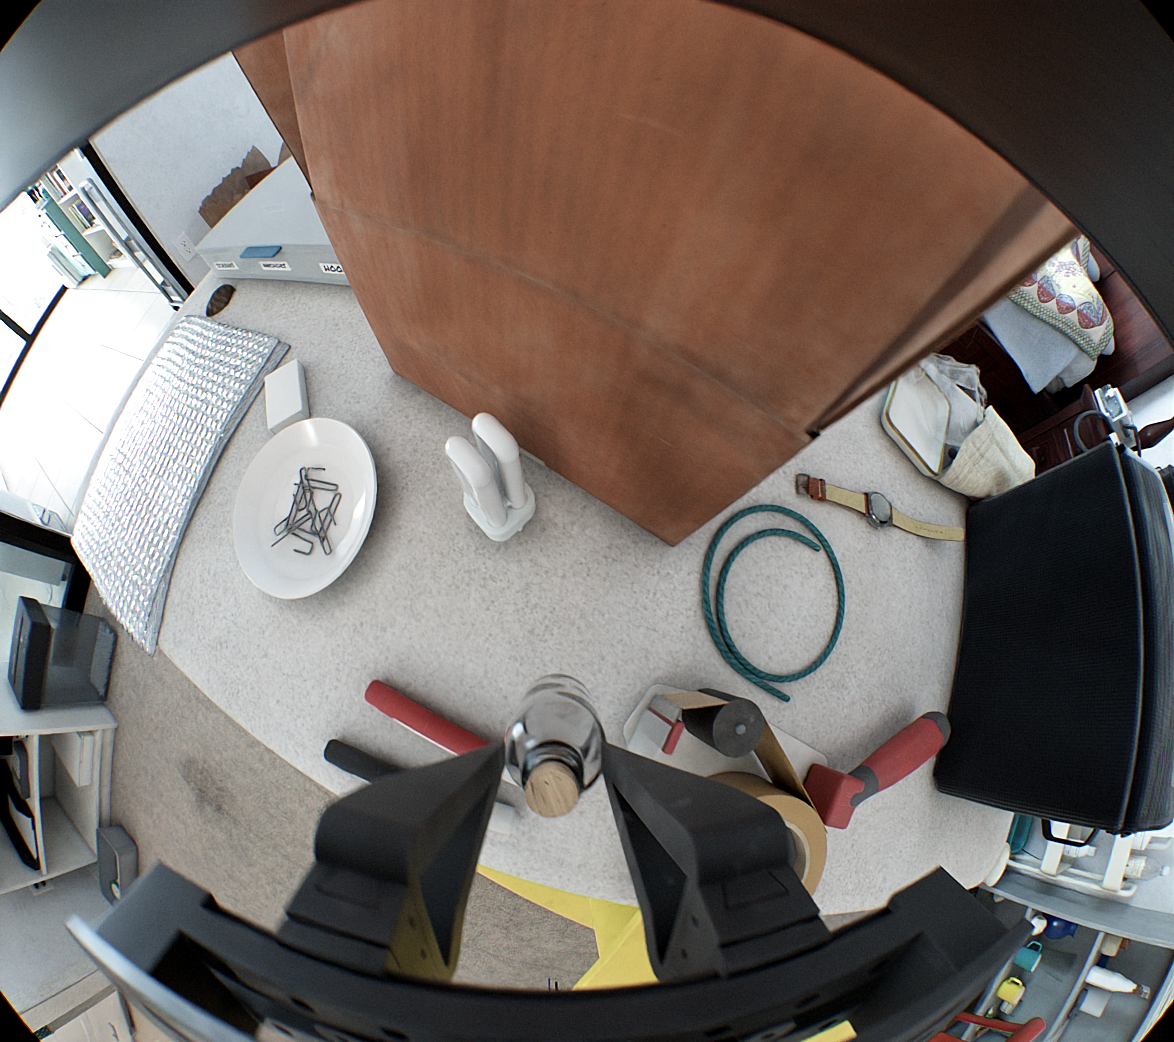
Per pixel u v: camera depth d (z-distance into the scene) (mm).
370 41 55
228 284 273
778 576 258
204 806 639
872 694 240
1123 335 570
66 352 949
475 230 109
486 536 244
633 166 73
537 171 84
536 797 91
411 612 225
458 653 222
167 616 193
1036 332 849
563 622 234
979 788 169
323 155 99
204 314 272
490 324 146
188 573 206
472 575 236
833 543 271
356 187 110
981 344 1040
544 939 695
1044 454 892
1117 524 117
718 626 244
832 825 175
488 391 188
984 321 1017
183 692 730
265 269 271
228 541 218
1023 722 157
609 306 112
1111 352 628
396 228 122
